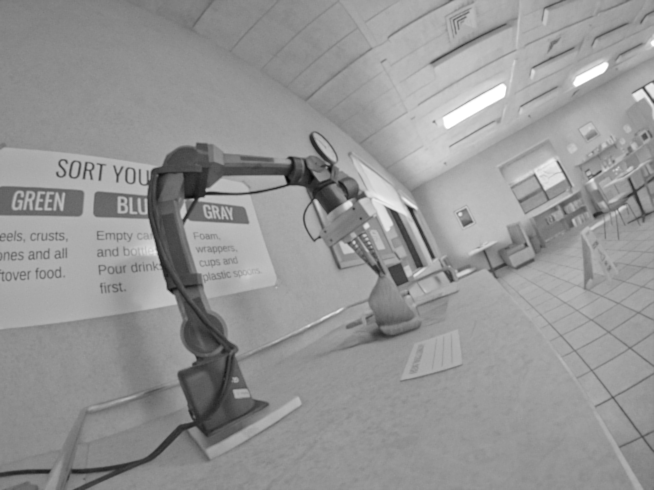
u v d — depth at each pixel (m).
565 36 1.378
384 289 0.468
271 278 0.748
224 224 0.684
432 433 0.123
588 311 1.149
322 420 0.204
